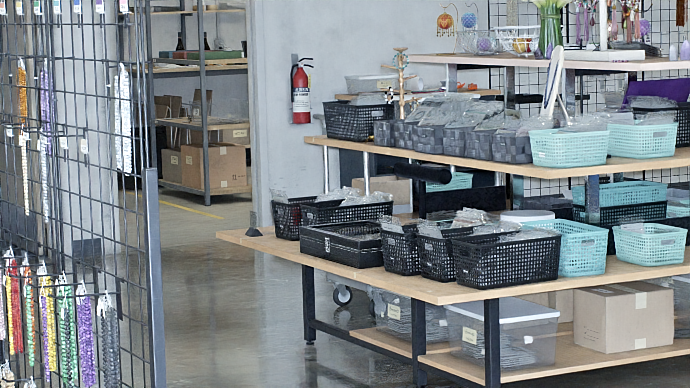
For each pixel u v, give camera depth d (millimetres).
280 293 8049
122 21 14262
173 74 13830
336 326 7196
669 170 11290
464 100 6392
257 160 9894
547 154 5347
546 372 5671
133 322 7423
